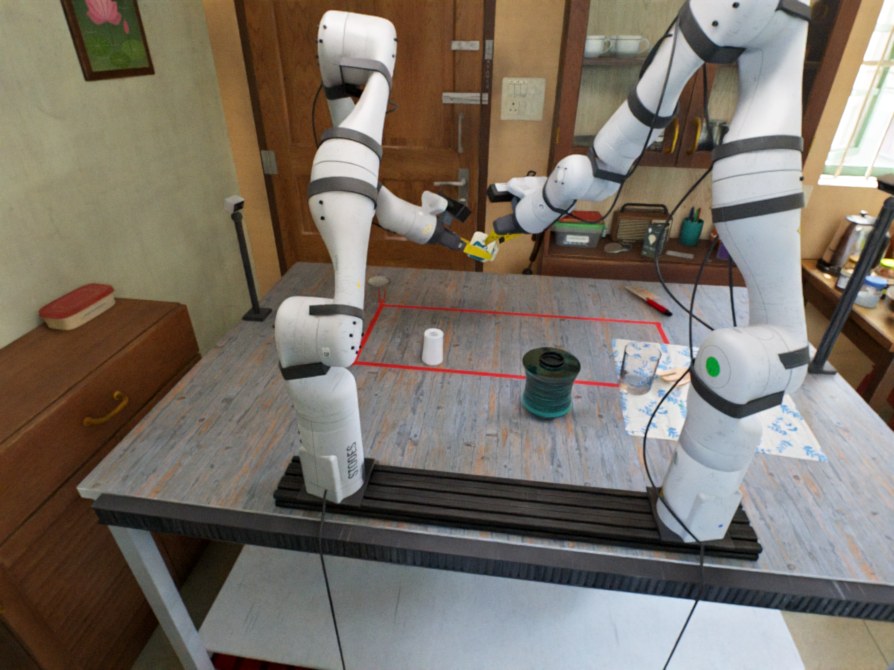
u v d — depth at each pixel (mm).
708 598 718
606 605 1292
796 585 697
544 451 925
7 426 964
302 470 770
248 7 1862
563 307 1419
